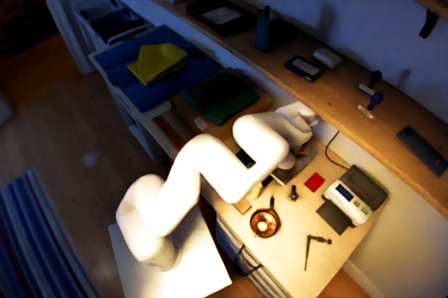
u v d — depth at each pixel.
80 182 1.859
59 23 2.072
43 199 1.753
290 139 0.647
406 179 0.506
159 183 0.568
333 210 0.847
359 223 0.798
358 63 0.742
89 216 1.704
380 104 0.631
